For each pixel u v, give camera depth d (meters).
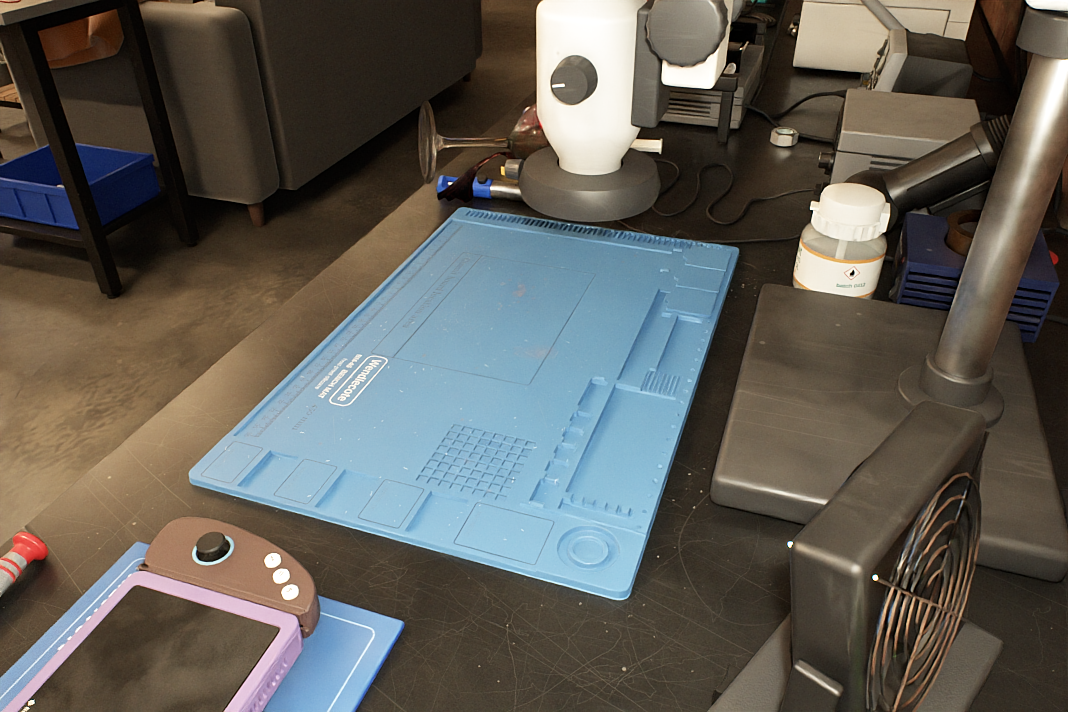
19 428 1.766
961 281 0.517
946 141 0.799
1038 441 0.530
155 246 2.469
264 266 2.362
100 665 0.399
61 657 0.402
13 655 0.437
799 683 0.320
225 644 0.408
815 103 1.195
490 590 0.471
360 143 2.901
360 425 0.589
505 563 0.481
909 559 0.319
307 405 0.609
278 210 2.677
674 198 0.920
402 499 0.524
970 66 1.011
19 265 2.373
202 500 0.532
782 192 0.933
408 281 0.761
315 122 2.621
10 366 1.956
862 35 1.270
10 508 1.569
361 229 2.558
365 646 0.435
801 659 0.321
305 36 2.490
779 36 1.519
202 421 0.598
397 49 3.023
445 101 3.606
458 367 0.648
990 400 0.551
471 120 3.397
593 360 0.655
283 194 2.783
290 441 0.575
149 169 2.309
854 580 0.292
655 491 0.524
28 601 0.466
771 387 0.579
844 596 0.298
